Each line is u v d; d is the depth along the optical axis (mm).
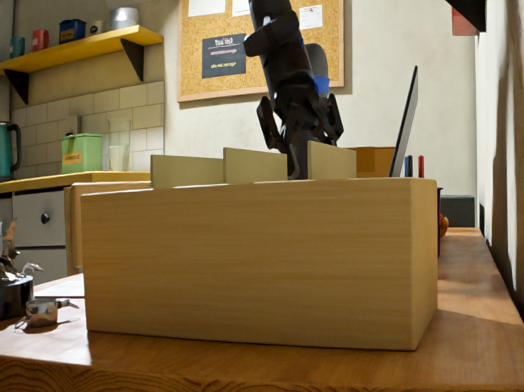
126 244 406
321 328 379
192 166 463
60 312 493
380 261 368
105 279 413
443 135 2136
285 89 867
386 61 2138
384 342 372
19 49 2195
